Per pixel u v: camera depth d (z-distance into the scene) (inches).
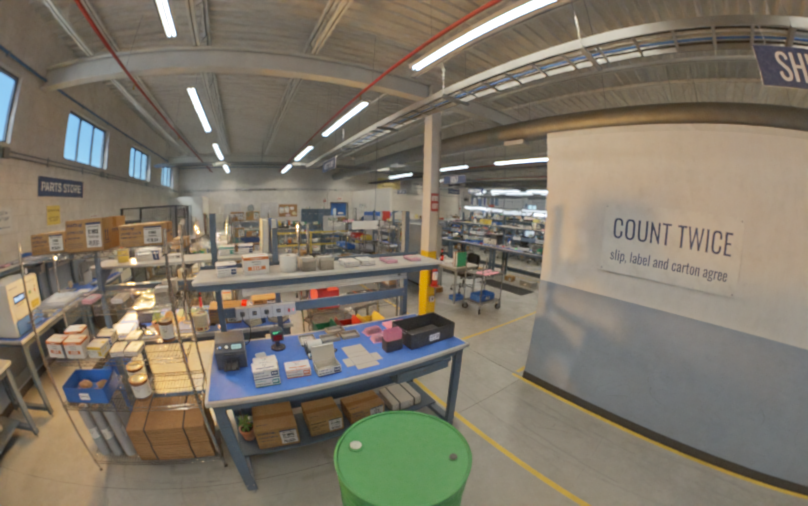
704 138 47.00
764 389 27.35
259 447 62.88
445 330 82.10
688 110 79.23
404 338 78.29
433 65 138.32
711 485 28.73
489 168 309.05
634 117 107.34
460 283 265.52
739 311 40.48
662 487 39.30
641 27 38.09
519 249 277.22
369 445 41.36
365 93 222.49
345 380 60.27
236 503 45.81
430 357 72.95
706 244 50.96
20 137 36.10
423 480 33.91
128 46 82.60
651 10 62.69
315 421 72.51
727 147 40.66
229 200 452.71
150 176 249.54
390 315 194.75
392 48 149.09
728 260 44.40
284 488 55.36
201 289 54.88
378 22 121.65
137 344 47.97
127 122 163.43
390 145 440.07
